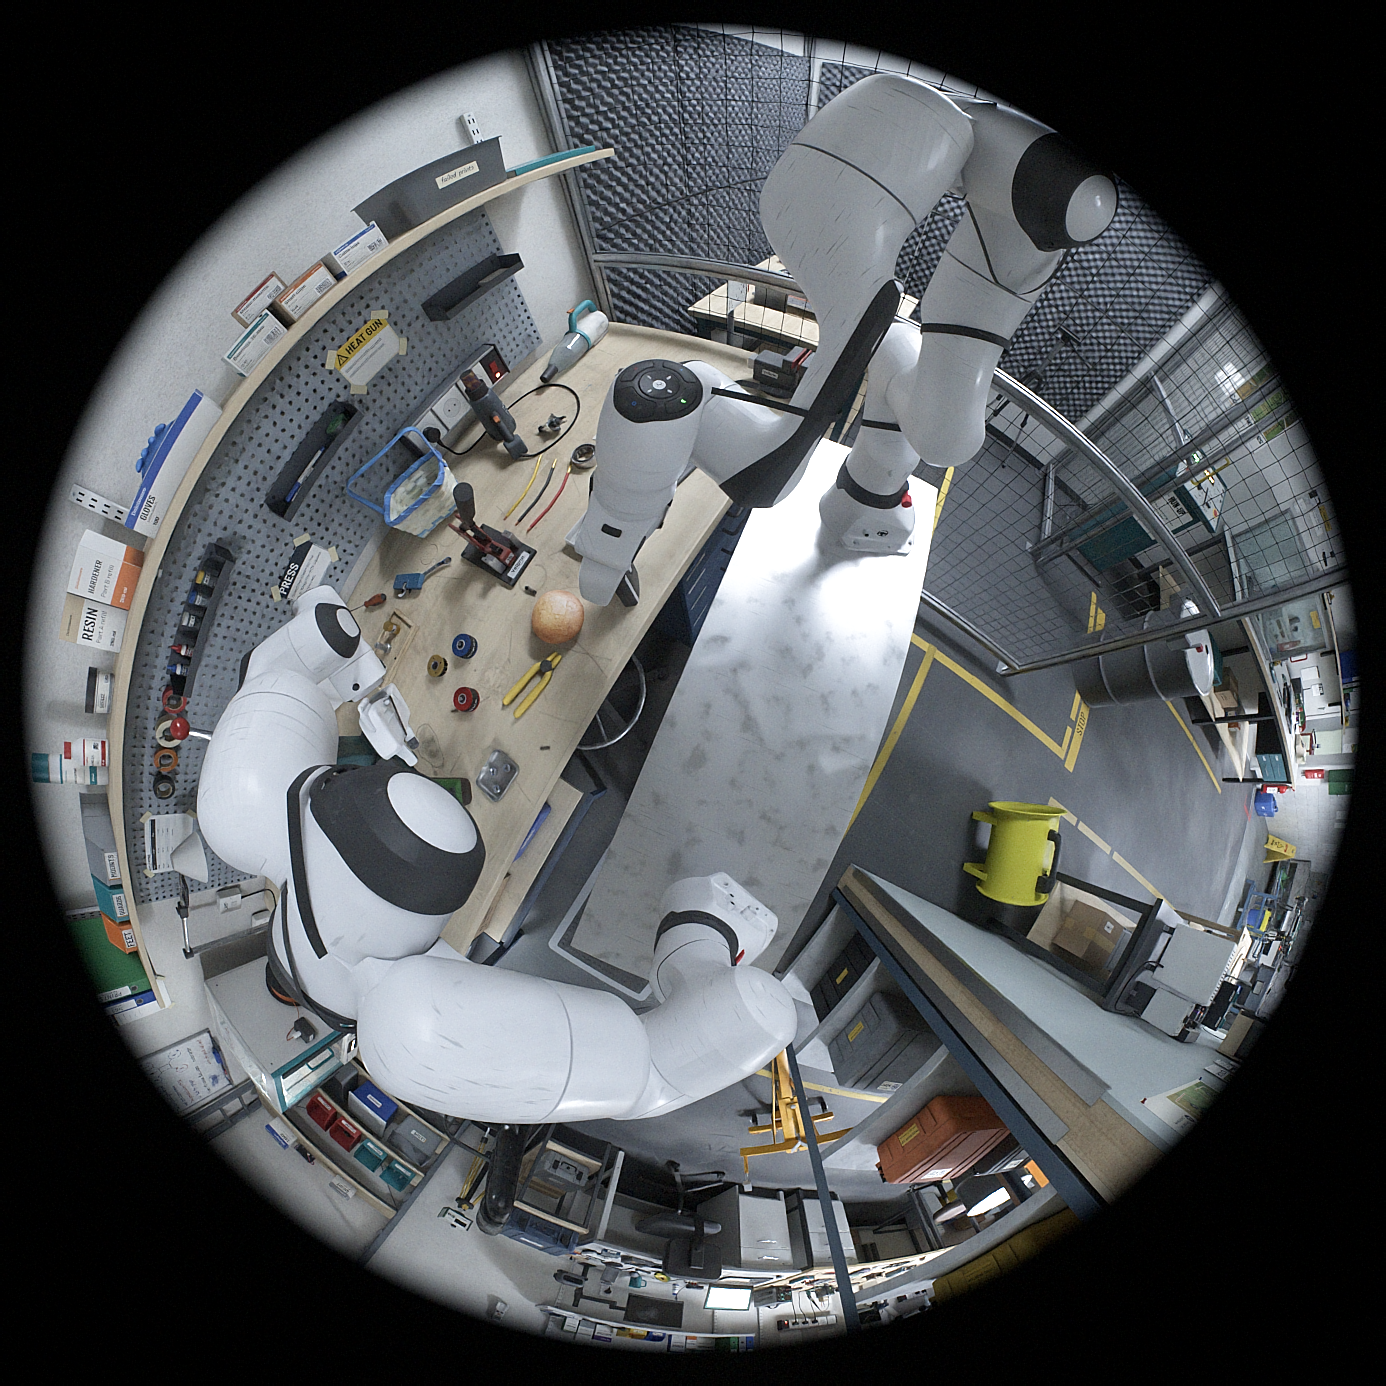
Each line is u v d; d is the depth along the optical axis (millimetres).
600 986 1375
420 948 153
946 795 1397
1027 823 1032
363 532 636
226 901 444
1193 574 362
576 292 677
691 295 1003
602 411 231
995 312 164
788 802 604
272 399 266
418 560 697
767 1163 1106
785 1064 1180
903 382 310
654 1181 1105
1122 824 1252
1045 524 1395
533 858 1279
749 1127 1107
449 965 147
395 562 703
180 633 281
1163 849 1162
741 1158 1129
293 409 317
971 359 225
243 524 344
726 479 314
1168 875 1116
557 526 678
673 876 599
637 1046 179
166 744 268
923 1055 618
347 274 170
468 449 719
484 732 633
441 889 152
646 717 1524
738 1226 695
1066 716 1384
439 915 159
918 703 1459
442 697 648
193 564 269
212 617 316
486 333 567
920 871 1360
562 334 768
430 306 403
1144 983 411
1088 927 833
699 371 250
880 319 155
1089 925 834
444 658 654
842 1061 699
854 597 642
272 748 137
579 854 1466
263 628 481
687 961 347
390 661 655
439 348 516
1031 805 1220
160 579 207
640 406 215
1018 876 1002
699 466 325
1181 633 490
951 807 1387
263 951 600
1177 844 1140
